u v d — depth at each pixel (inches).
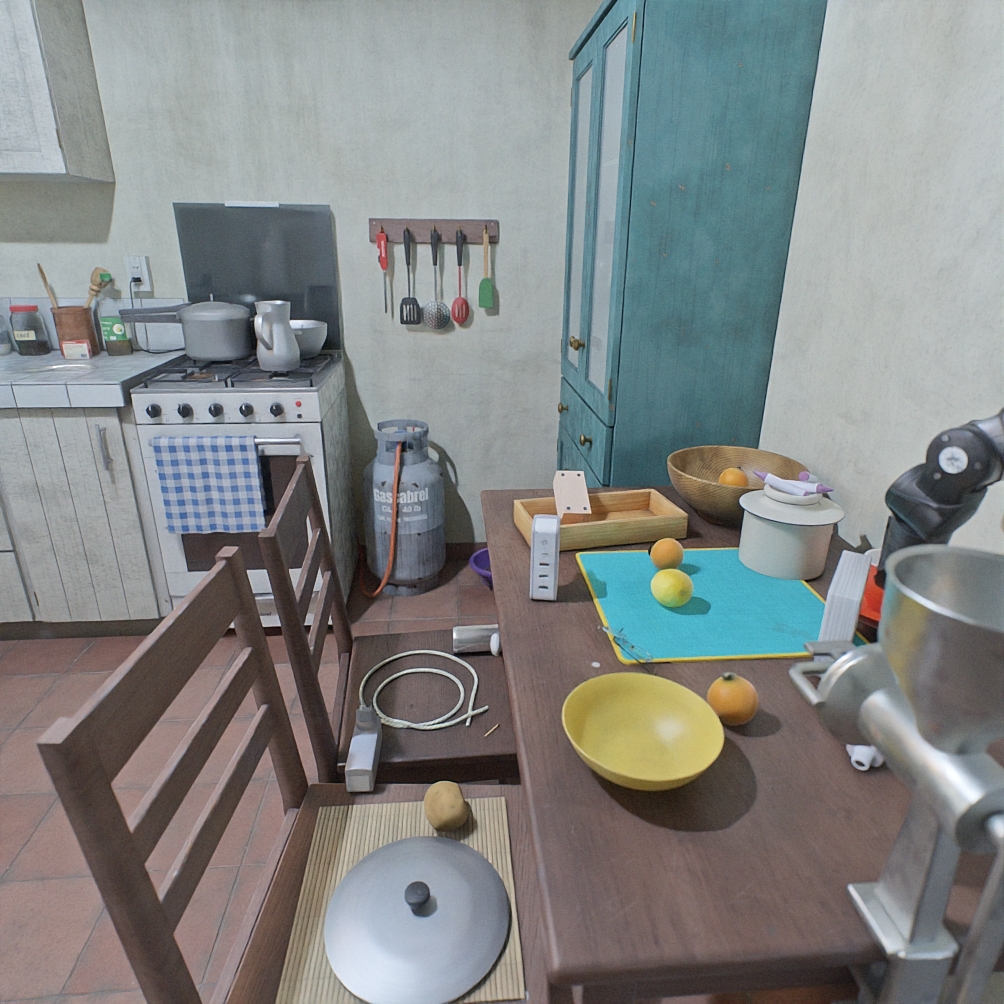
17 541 83.70
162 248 92.79
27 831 61.11
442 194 93.17
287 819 41.63
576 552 48.67
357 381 101.48
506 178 93.09
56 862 58.11
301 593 44.14
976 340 38.59
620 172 56.98
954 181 40.02
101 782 24.52
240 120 88.07
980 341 38.31
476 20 86.20
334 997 31.02
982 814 18.07
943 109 40.79
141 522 83.84
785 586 43.76
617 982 21.24
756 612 40.65
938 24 41.08
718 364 62.35
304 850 38.61
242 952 33.90
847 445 51.19
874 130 47.28
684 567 46.20
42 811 63.23
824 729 31.17
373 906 34.36
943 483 27.71
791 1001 47.92
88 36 83.40
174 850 59.28
